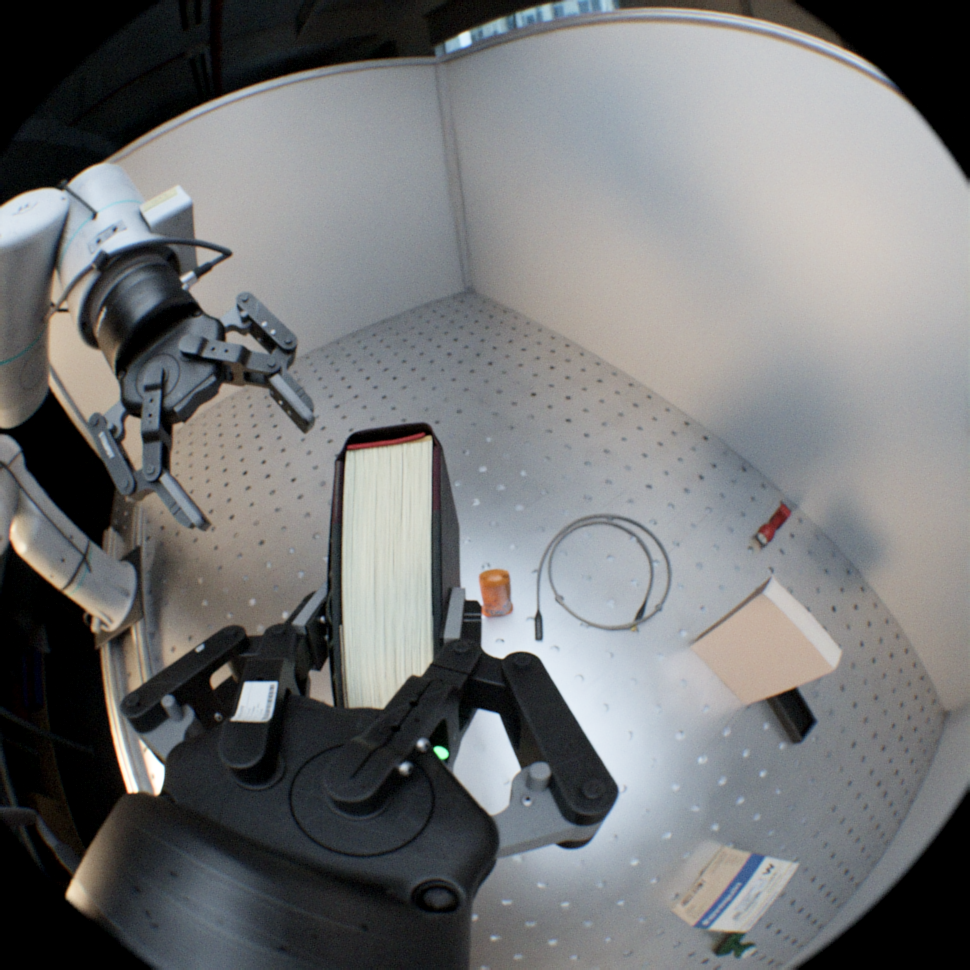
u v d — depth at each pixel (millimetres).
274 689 78
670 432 667
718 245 428
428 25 1006
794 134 175
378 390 825
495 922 208
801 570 452
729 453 621
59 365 476
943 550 212
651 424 684
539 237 765
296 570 550
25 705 568
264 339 209
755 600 285
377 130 635
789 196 263
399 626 134
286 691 89
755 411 538
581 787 58
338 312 966
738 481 578
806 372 408
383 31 1251
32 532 264
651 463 623
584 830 53
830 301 307
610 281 678
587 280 730
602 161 492
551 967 136
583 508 579
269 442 756
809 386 413
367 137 638
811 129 142
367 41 1414
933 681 191
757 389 513
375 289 984
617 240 597
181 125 328
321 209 729
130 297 130
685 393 671
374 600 136
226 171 507
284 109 462
